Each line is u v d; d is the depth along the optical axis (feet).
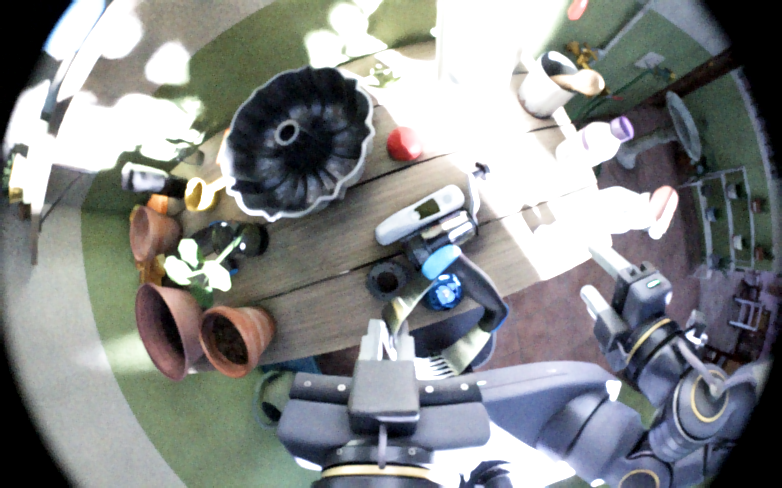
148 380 1.194
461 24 0.691
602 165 3.670
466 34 0.716
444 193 1.116
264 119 1.188
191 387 1.660
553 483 3.068
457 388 0.384
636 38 0.881
